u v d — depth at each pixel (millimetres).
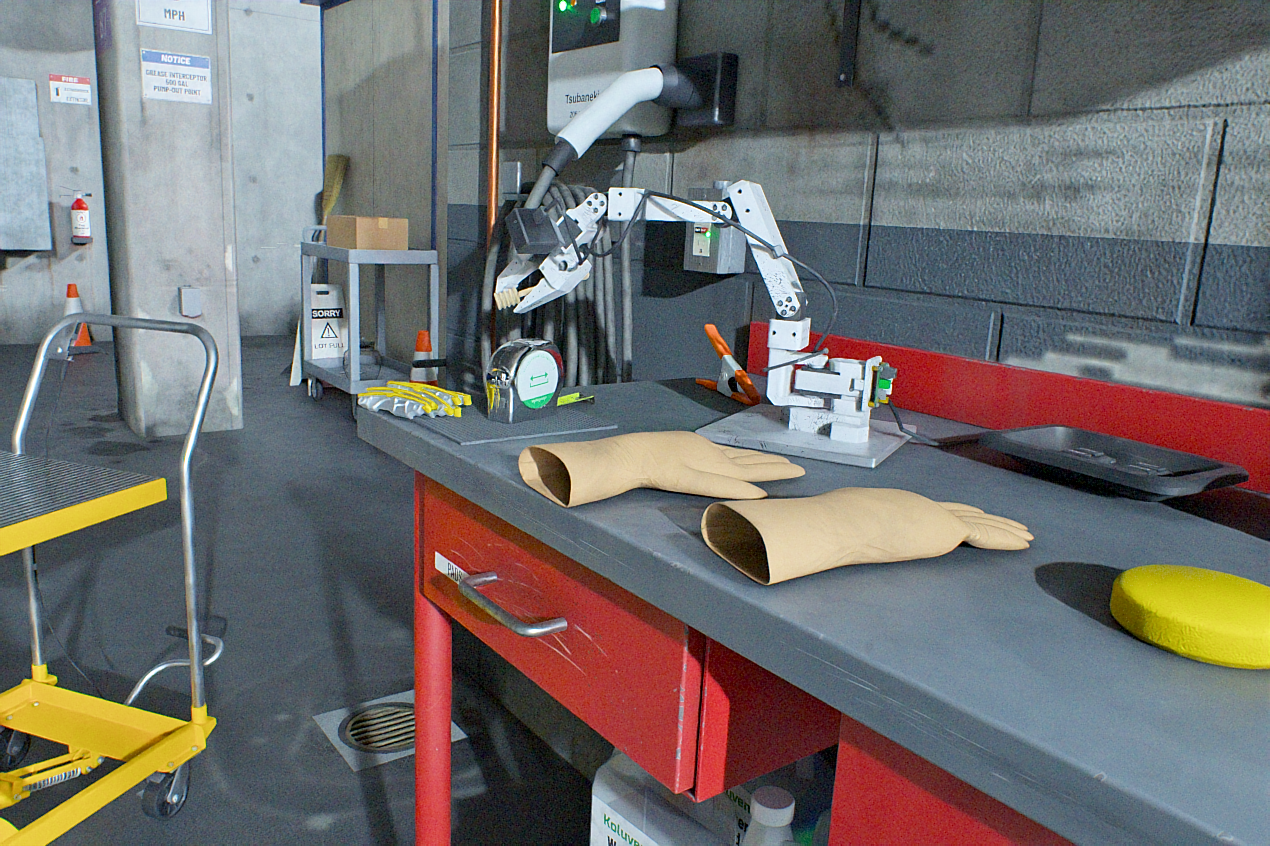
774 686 724
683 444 778
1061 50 996
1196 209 905
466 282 2116
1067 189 1004
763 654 561
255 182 7396
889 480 848
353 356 4649
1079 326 1008
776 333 967
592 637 765
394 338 5617
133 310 4209
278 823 1713
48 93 6479
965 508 727
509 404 973
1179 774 402
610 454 745
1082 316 1005
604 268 1574
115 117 4112
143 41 4009
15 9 6273
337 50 5934
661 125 1480
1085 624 555
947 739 461
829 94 1250
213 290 4379
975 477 873
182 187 4214
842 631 529
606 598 744
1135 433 955
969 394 1105
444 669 1087
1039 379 1033
